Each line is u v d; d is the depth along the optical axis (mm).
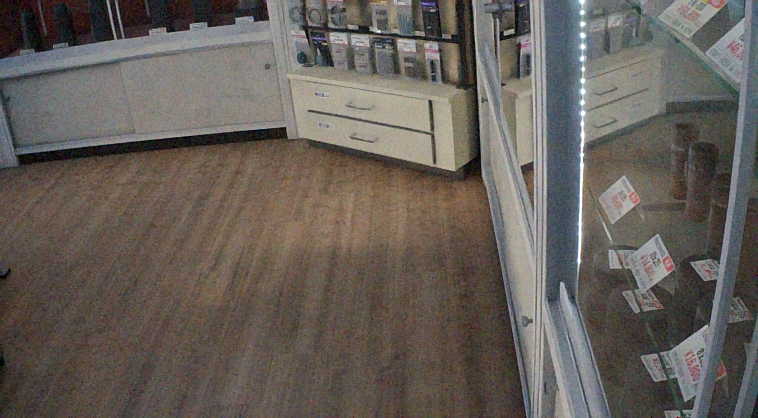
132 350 2008
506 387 1741
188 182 2967
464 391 1746
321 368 1875
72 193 3005
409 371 1832
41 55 3122
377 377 1824
